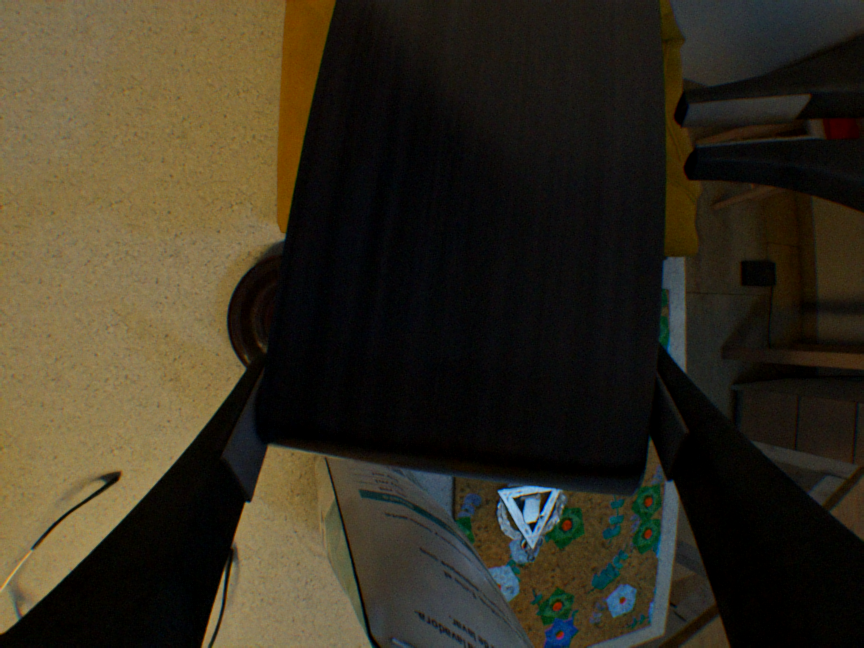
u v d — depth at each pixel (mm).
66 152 284
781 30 1027
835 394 1175
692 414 76
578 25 94
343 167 95
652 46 92
